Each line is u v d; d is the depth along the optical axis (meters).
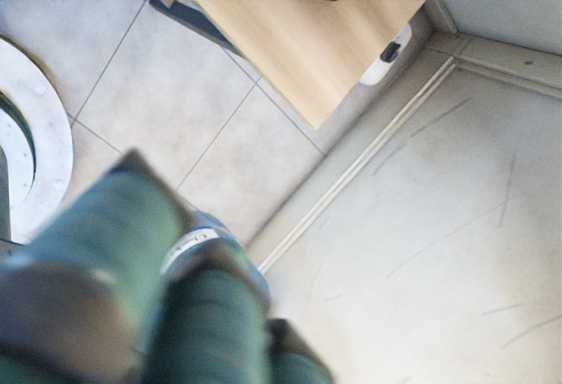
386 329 1.067
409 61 1.240
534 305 0.857
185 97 1.165
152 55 1.088
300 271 1.328
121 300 0.050
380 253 1.145
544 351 0.822
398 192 1.163
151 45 1.074
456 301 0.967
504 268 0.917
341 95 0.508
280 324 0.100
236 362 0.063
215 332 0.067
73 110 1.124
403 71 1.248
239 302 0.078
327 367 0.100
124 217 0.062
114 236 0.056
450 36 1.164
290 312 1.306
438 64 1.169
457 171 1.060
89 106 1.126
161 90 1.141
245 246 1.502
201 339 0.065
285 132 1.286
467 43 1.119
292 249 1.381
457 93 1.126
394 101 1.238
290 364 0.091
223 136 1.252
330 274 1.242
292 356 0.092
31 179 1.069
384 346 1.057
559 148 0.912
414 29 1.189
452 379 0.924
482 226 0.977
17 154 1.027
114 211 0.062
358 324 1.127
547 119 0.947
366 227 1.202
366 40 0.477
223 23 0.437
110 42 1.051
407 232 1.107
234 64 1.142
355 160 1.275
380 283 1.118
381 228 1.166
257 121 1.247
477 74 1.102
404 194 1.148
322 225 1.321
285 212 1.423
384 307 1.089
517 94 1.012
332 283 1.227
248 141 1.277
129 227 0.061
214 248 0.088
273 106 1.231
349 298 1.171
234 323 0.071
